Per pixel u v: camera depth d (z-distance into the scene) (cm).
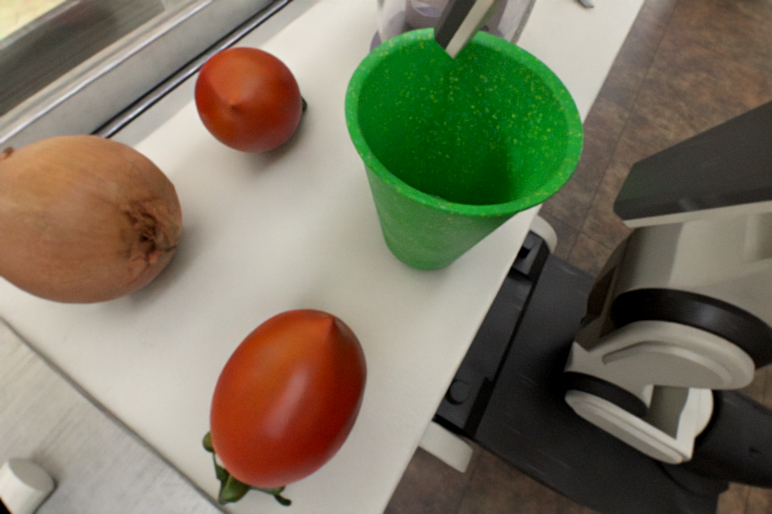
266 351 12.6
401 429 17.6
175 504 15.2
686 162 9.2
